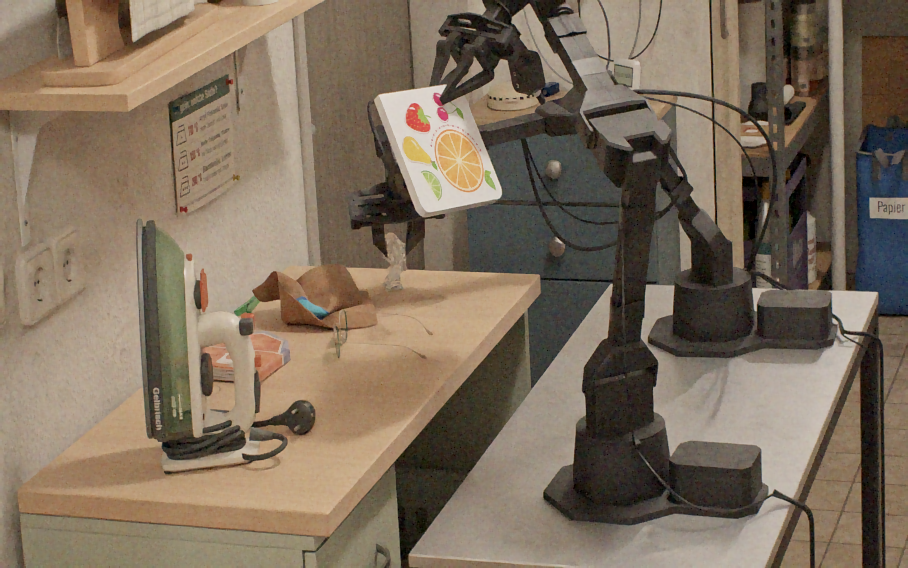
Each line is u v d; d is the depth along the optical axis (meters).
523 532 2.973
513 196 4.546
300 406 3.021
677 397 3.389
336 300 3.480
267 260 3.710
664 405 3.362
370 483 2.914
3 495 2.926
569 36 3.020
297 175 3.820
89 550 2.911
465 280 3.606
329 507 2.793
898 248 6.228
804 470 3.097
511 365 3.641
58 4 2.889
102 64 2.843
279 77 3.737
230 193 3.566
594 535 2.947
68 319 3.078
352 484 2.857
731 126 4.795
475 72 4.701
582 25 3.034
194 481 2.905
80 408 3.117
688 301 3.576
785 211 5.783
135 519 2.874
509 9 3.094
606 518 2.979
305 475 2.896
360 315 3.439
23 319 2.955
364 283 3.631
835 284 6.263
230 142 3.551
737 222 4.840
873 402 3.548
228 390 3.212
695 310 3.569
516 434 3.298
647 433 3.014
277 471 2.915
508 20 3.099
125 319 3.238
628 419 3.036
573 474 3.065
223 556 2.845
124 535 2.889
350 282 3.519
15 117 2.921
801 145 5.998
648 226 2.924
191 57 2.931
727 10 4.738
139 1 2.876
